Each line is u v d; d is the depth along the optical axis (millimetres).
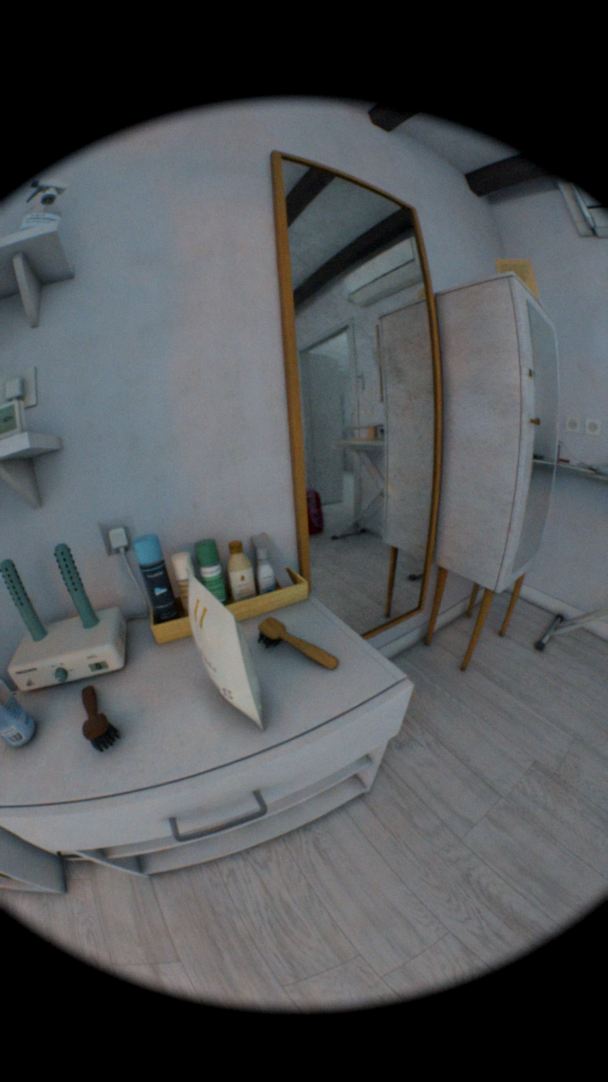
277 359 543
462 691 905
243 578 571
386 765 690
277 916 293
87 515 475
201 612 298
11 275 165
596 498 895
